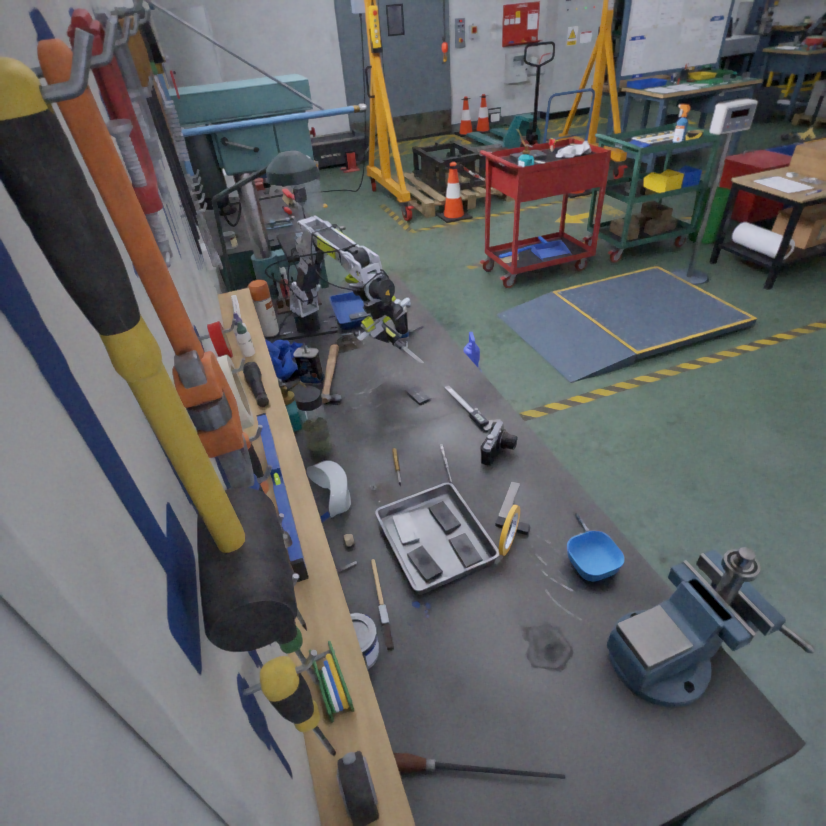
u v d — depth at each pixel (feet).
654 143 12.744
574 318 11.358
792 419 8.754
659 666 2.811
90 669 0.731
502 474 4.389
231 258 9.166
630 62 18.852
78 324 0.968
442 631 3.362
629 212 12.889
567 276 13.403
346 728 2.453
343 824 2.172
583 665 3.140
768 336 10.703
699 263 13.488
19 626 0.643
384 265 14.672
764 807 4.793
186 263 3.430
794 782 4.923
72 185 0.649
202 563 1.127
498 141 23.755
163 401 0.859
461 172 19.277
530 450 4.589
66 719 0.685
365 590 3.627
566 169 11.630
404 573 3.711
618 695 2.998
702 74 19.715
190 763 0.970
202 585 1.092
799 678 5.625
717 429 8.685
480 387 5.344
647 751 2.775
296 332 6.388
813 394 9.212
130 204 1.077
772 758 2.715
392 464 4.565
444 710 2.996
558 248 13.702
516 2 24.885
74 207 0.656
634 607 3.403
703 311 11.181
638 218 14.286
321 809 2.217
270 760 1.544
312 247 5.415
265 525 1.189
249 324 5.554
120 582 0.815
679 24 18.696
